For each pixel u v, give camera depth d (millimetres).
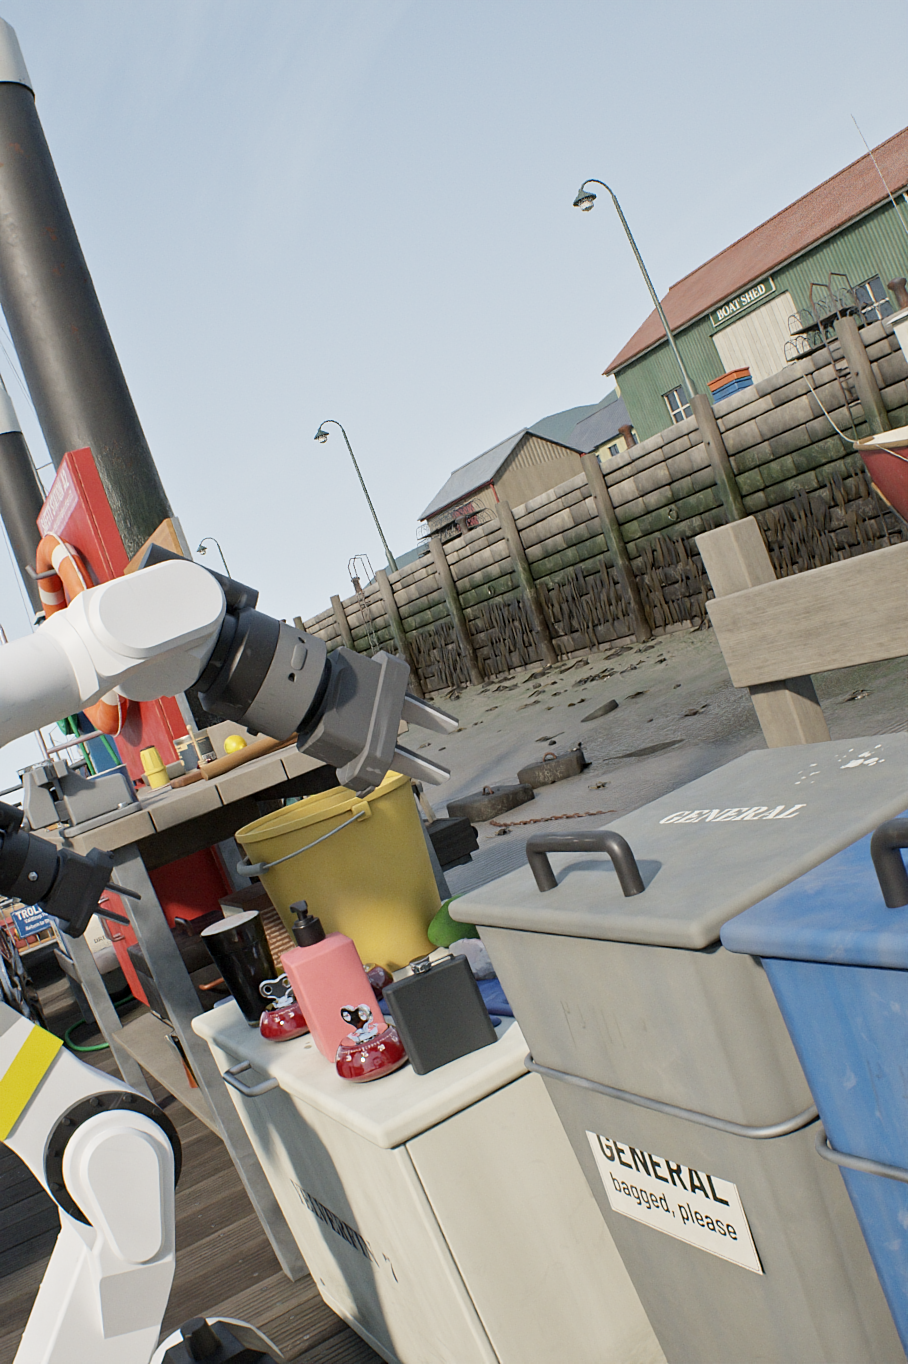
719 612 1205
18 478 9382
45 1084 1067
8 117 4326
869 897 617
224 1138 1846
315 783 2361
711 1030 731
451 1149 1085
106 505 3292
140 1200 1050
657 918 733
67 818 1861
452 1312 1104
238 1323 1425
